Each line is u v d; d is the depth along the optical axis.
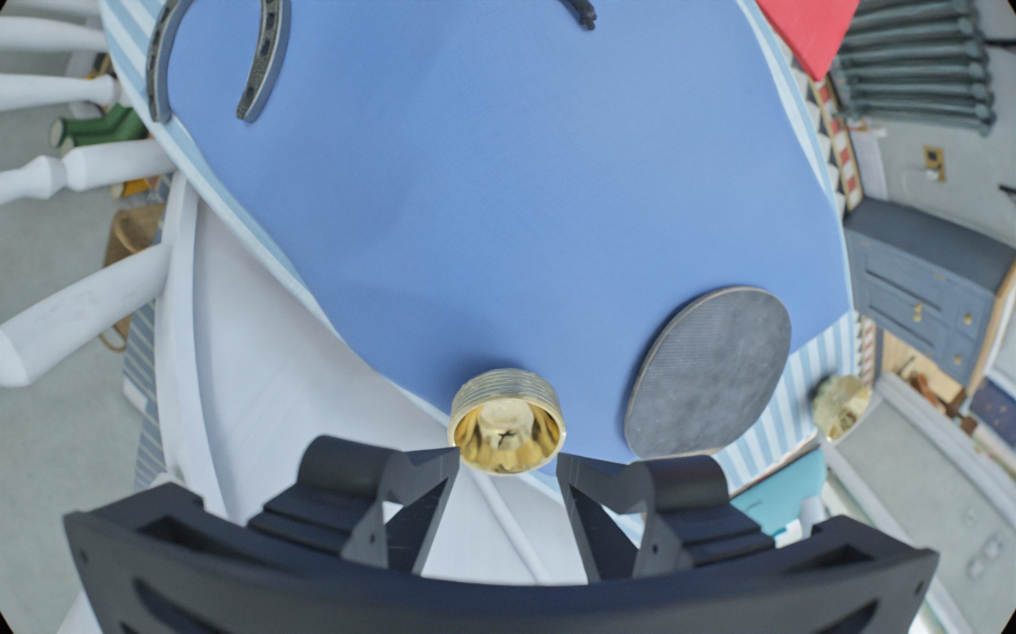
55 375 0.360
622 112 0.159
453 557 0.199
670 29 0.136
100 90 0.126
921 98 0.450
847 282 0.211
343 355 0.248
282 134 0.152
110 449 0.429
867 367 1.498
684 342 0.208
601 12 0.134
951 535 0.620
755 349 0.216
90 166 0.109
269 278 0.223
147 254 0.136
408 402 0.280
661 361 0.213
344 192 0.171
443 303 0.204
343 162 0.163
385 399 0.258
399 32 0.135
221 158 0.152
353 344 0.213
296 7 0.120
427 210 0.179
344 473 0.059
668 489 0.059
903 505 0.996
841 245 0.195
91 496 0.329
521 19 0.136
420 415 0.281
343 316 0.204
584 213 0.184
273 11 0.111
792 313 0.221
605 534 0.089
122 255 0.481
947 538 0.632
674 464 0.064
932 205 0.652
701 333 0.206
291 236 0.179
